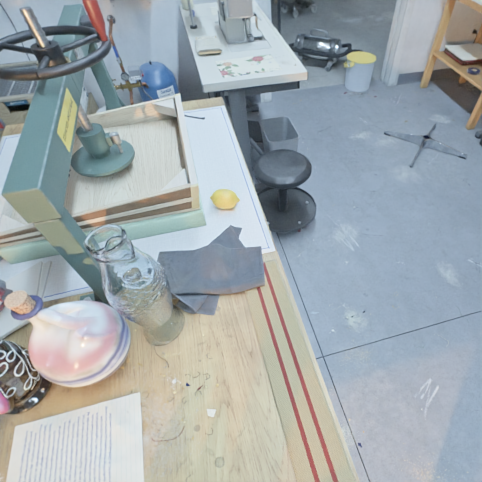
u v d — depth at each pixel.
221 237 0.811
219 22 1.950
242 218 0.867
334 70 3.326
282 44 1.809
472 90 3.115
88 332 0.511
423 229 2.028
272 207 1.999
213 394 0.602
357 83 3.001
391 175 2.335
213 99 1.239
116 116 0.992
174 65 2.497
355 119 2.773
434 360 1.534
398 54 2.911
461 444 1.325
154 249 0.801
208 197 0.913
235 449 0.549
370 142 2.574
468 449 1.315
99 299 0.707
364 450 1.310
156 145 0.956
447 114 2.846
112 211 0.742
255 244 0.814
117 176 0.871
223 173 0.976
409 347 1.571
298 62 1.673
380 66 3.398
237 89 1.629
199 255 0.776
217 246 0.779
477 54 2.719
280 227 1.901
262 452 0.547
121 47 2.314
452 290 1.766
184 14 2.078
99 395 0.598
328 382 1.469
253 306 0.710
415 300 1.726
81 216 0.729
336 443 0.555
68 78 0.670
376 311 1.685
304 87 3.101
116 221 0.767
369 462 1.285
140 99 2.618
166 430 0.565
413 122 2.759
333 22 4.147
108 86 1.064
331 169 2.366
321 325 1.635
